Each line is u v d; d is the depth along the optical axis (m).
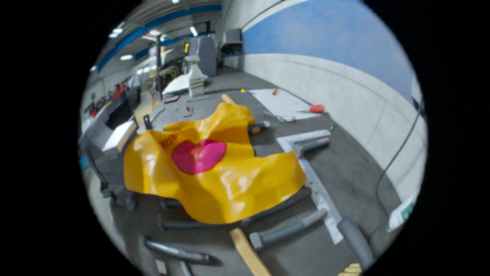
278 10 0.447
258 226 0.150
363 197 0.152
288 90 0.731
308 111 0.452
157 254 0.062
